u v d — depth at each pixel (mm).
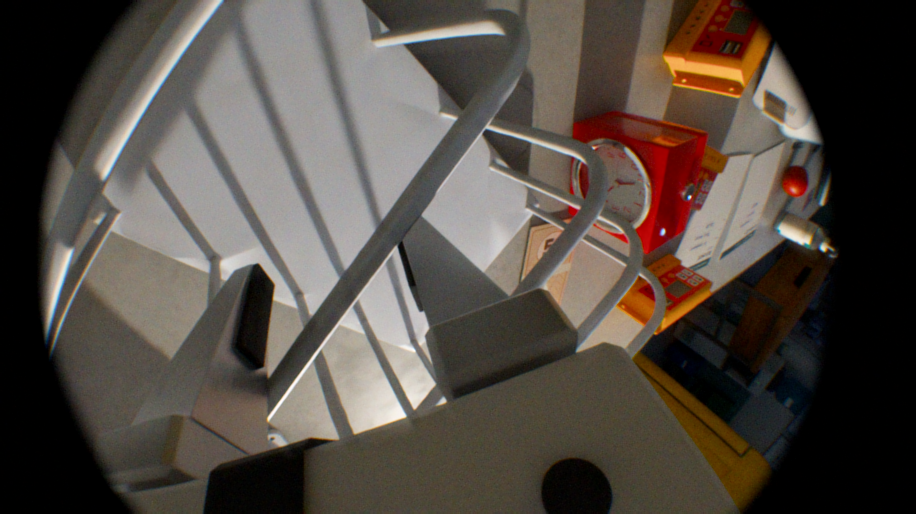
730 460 912
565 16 239
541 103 267
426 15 198
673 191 249
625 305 468
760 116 452
